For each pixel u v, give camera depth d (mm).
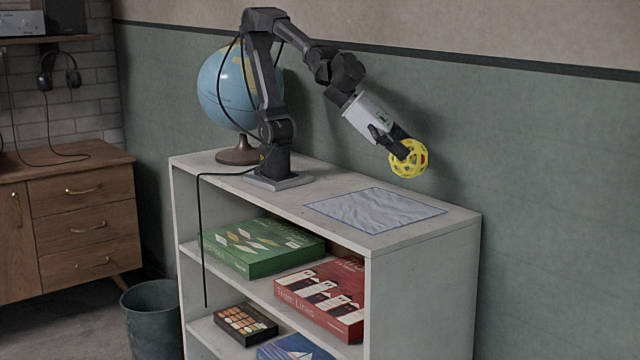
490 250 1460
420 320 1402
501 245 1432
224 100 1754
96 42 2996
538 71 1277
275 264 1798
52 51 2639
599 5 1154
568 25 1208
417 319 1395
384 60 1618
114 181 2726
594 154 1215
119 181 2740
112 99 3104
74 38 2646
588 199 1243
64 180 2596
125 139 3170
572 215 1277
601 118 1191
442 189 1543
